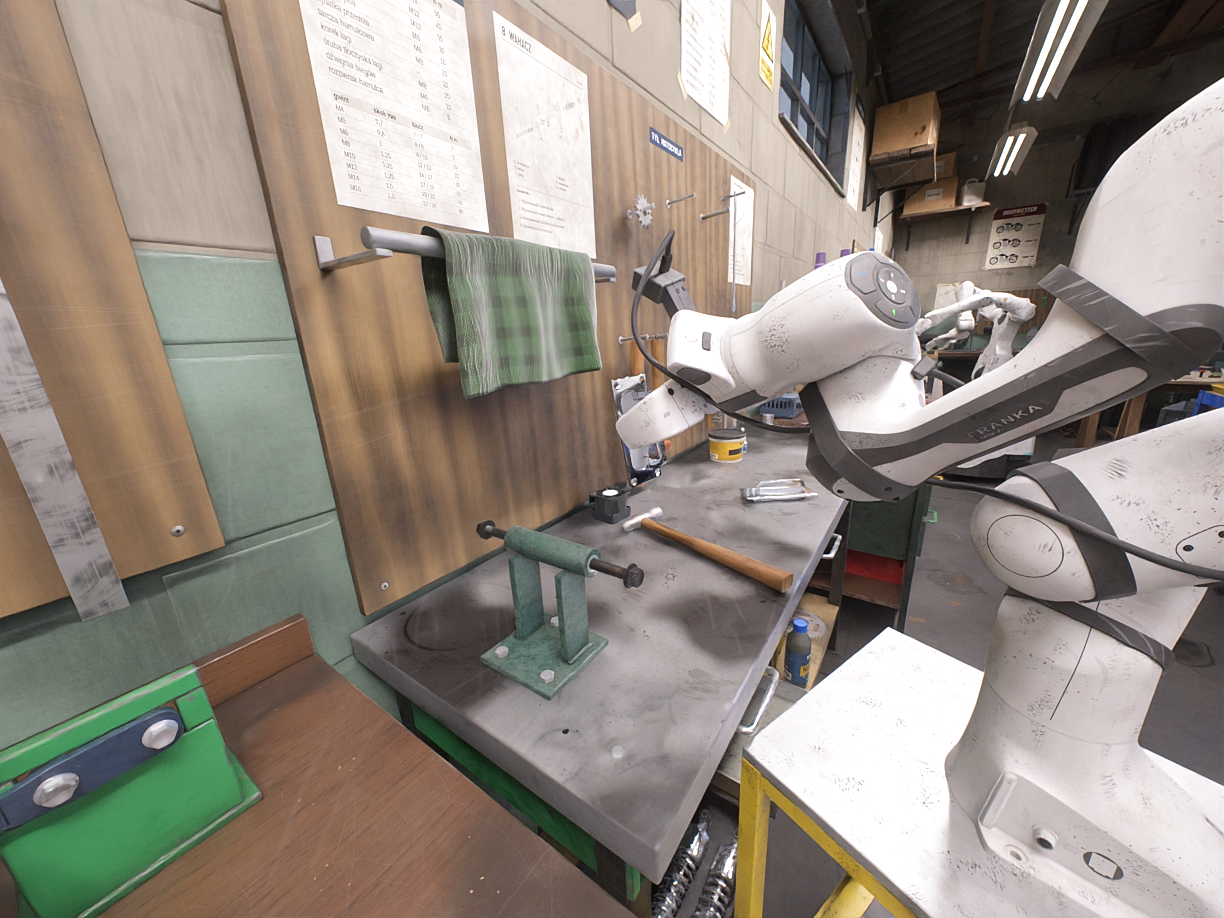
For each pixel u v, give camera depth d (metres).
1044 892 0.404
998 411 0.298
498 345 0.544
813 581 1.823
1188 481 0.296
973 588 2.073
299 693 0.470
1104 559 0.308
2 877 0.315
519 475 0.771
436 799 0.356
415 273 0.575
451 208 0.605
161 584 0.429
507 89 0.654
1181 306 0.232
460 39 0.585
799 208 2.013
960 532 2.619
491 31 0.621
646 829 0.338
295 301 0.472
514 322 0.550
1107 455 0.336
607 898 0.289
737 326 0.426
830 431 0.390
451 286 0.471
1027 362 0.283
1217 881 0.354
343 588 0.568
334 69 0.475
